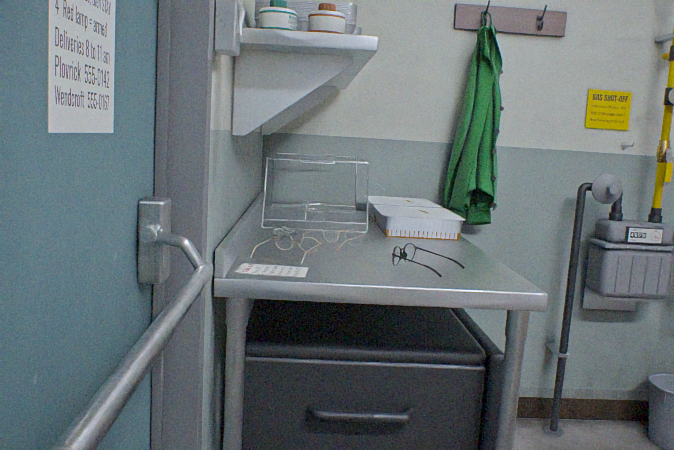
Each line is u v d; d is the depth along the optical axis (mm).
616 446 2611
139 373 548
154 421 1115
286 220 2036
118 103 835
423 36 2581
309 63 1485
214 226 1309
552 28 2575
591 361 2820
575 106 2647
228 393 1371
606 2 2588
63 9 629
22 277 571
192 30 1033
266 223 2121
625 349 2818
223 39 1142
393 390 1488
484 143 2497
